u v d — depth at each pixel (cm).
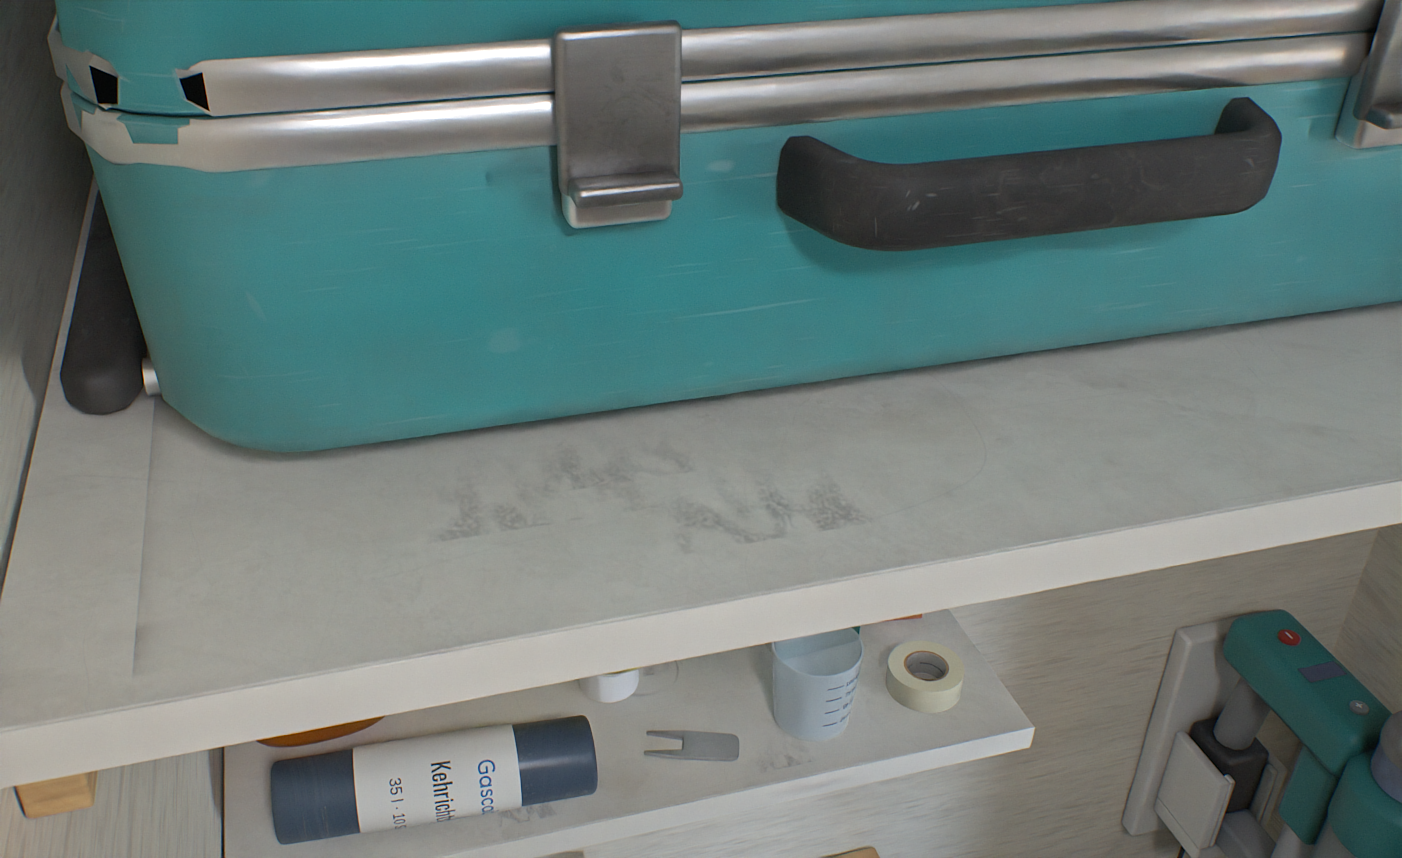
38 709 33.8
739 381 42.5
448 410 39.6
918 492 42.7
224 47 32.0
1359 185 44.9
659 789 82.4
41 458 43.7
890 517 41.5
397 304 37.1
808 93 36.7
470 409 39.9
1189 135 41.7
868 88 37.2
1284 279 46.5
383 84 33.2
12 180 47.9
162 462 43.6
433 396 39.1
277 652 35.8
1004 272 42.7
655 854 114.4
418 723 86.9
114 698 34.2
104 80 32.5
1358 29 41.1
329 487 42.5
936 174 35.6
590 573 38.9
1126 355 50.9
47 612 37.0
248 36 32.1
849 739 86.3
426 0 32.9
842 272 40.8
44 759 33.9
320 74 32.7
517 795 78.4
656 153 35.5
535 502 41.9
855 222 36.2
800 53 36.0
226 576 38.5
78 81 33.4
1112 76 39.3
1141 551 41.8
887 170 35.5
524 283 37.9
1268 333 52.6
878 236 36.2
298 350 37.0
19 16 53.6
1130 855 136.2
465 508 41.6
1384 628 120.6
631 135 35.0
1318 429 46.4
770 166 38.0
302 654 35.7
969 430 46.0
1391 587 119.1
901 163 39.2
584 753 79.2
